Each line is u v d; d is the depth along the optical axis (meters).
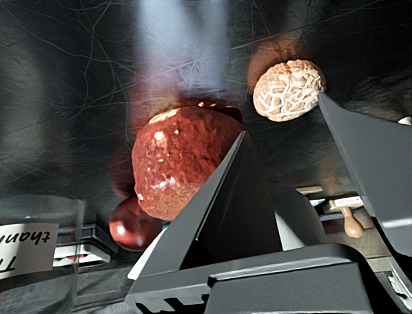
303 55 0.148
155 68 0.139
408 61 0.168
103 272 0.477
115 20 0.113
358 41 0.146
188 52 0.133
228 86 0.160
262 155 0.255
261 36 0.132
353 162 0.056
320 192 0.406
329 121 0.080
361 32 0.141
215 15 0.118
